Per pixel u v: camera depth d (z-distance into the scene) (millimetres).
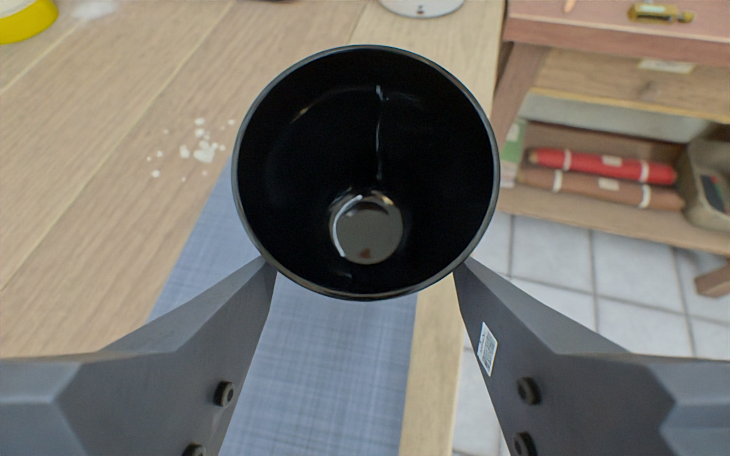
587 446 63
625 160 1178
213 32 435
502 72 691
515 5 561
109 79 394
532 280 1216
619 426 56
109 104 373
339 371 233
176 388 72
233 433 216
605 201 1153
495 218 1345
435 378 231
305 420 219
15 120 364
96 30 443
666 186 1177
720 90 612
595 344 73
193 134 348
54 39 435
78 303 263
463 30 425
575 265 1241
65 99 378
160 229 293
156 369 66
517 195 1172
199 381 80
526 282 1213
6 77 399
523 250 1274
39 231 295
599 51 561
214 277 268
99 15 460
